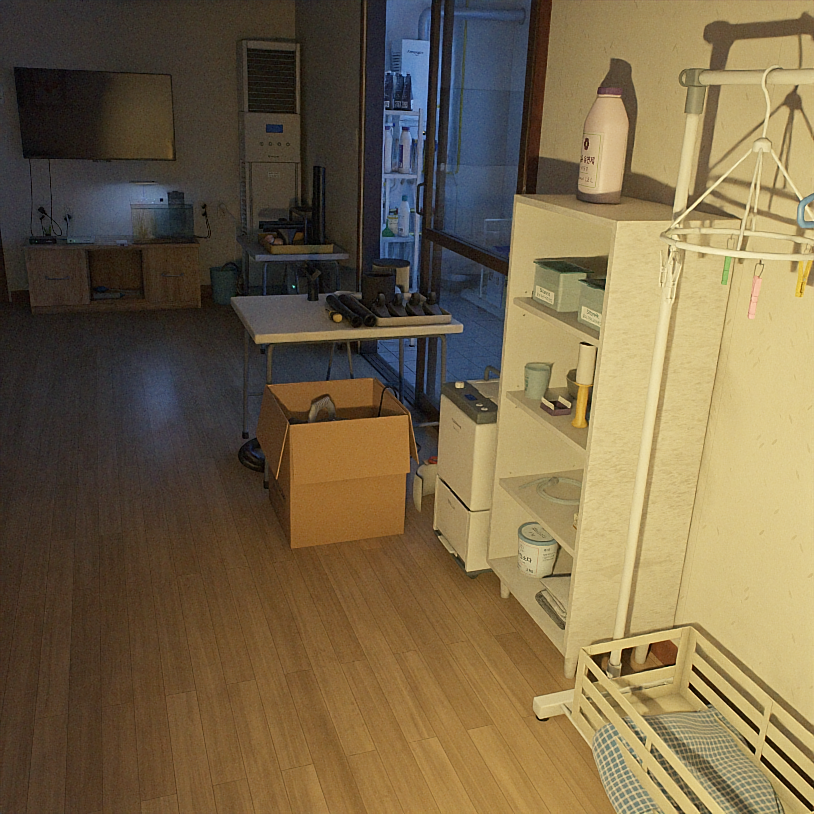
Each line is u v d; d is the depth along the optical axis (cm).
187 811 178.8
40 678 216.9
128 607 248.1
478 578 270.9
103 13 547.9
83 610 245.8
